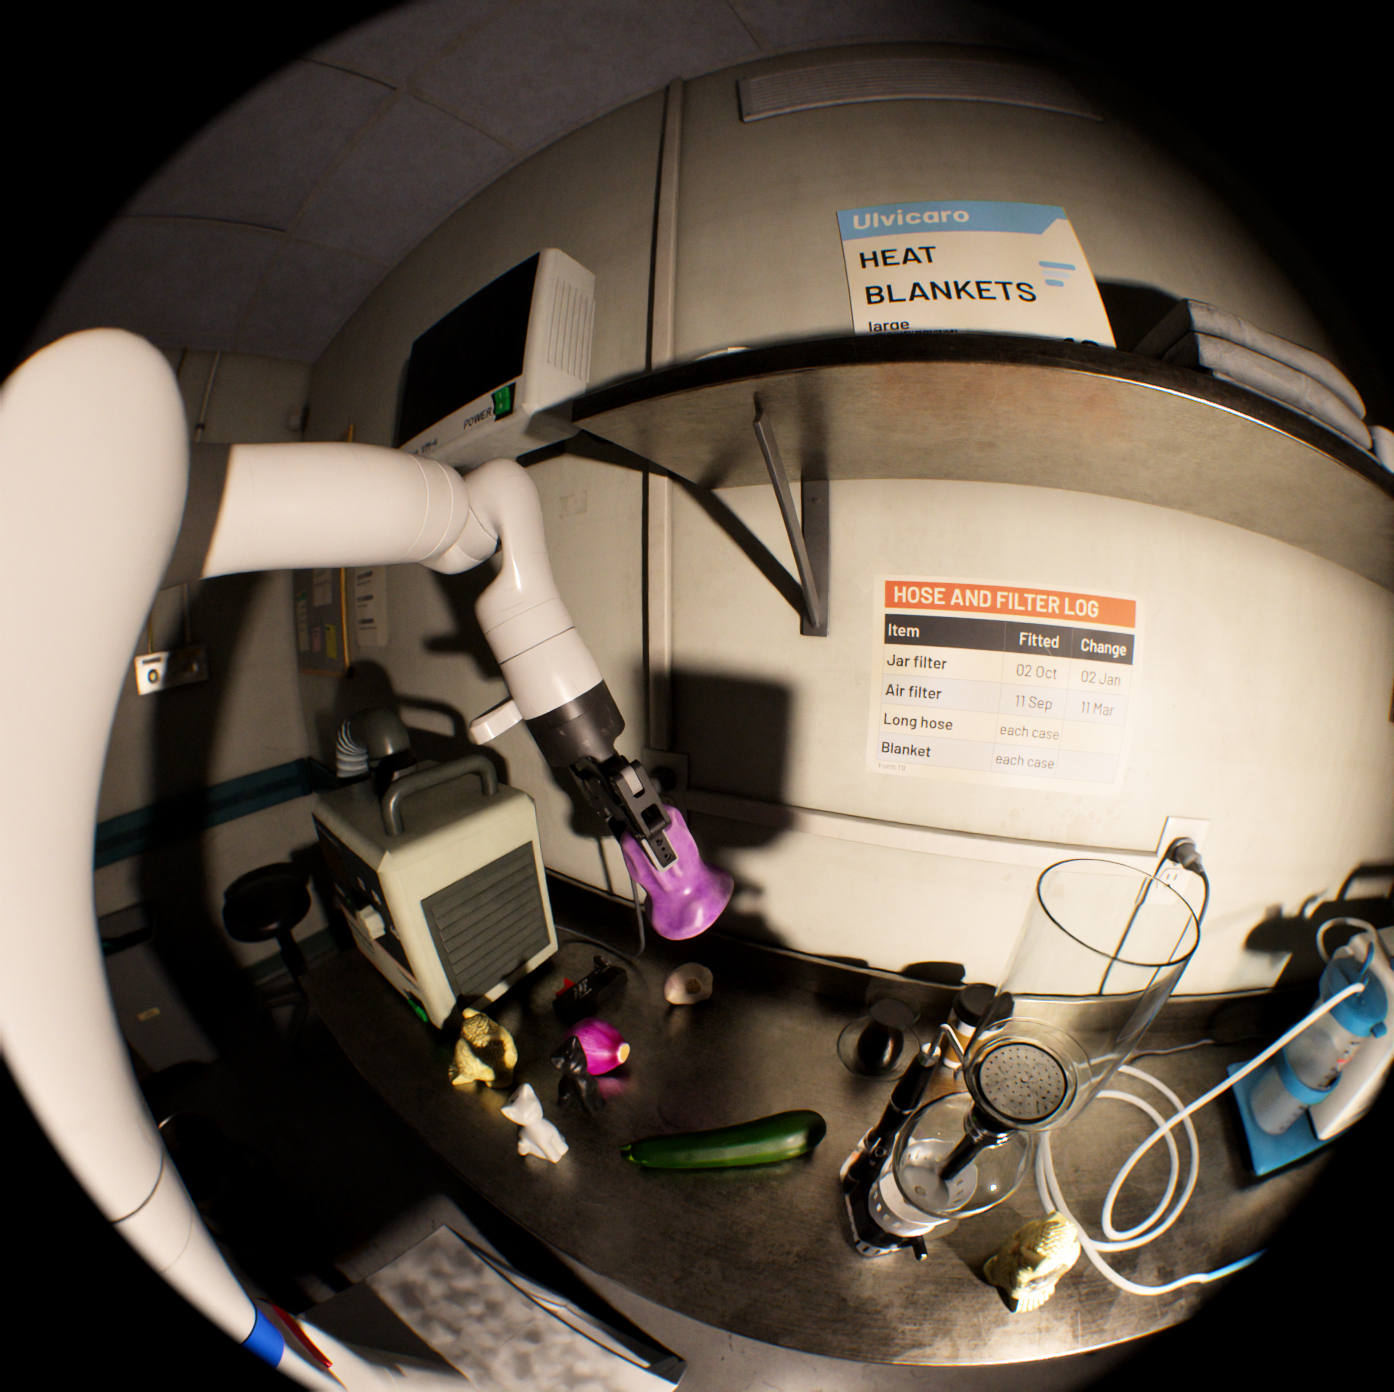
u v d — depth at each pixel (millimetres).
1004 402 196
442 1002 405
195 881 915
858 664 455
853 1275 166
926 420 249
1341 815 152
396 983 447
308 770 1411
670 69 238
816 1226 224
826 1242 205
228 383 745
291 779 1324
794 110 253
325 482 143
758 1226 231
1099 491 289
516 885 507
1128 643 316
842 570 442
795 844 530
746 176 339
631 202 417
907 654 428
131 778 701
